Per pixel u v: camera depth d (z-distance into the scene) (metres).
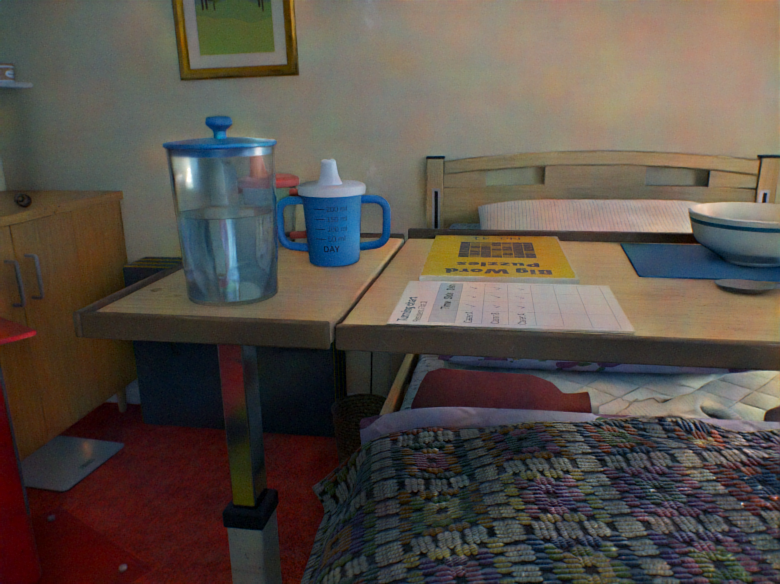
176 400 2.397
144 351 2.363
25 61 2.331
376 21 2.088
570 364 1.285
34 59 2.323
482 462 0.744
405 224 2.255
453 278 0.706
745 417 1.118
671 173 2.061
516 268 0.734
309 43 2.143
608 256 0.820
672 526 0.613
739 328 0.551
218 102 2.250
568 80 2.038
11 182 2.475
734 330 0.546
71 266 2.141
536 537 0.597
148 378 2.392
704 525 0.613
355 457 0.838
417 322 0.573
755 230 0.700
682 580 0.543
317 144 2.231
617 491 0.669
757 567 0.557
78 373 2.194
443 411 0.927
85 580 1.627
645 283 0.694
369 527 0.660
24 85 2.248
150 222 2.421
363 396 2.119
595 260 0.800
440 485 0.710
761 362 0.510
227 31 2.170
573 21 1.989
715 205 0.826
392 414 0.943
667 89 1.996
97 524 1.868
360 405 2.125
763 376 1.284
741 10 1.905
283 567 1.680
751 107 1.970
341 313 0.614
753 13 1.901
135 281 2.290
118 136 2.349
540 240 0.884
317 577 0.632
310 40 2.140
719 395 1.204
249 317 0.602
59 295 2.089
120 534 1.822
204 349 2.317
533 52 2.033
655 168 2.065
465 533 0.610
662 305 0.617
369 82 2.144
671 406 1.043
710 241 0.745
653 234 0.894
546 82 2.051
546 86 2.054
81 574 1.648
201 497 1.990
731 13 1.911
